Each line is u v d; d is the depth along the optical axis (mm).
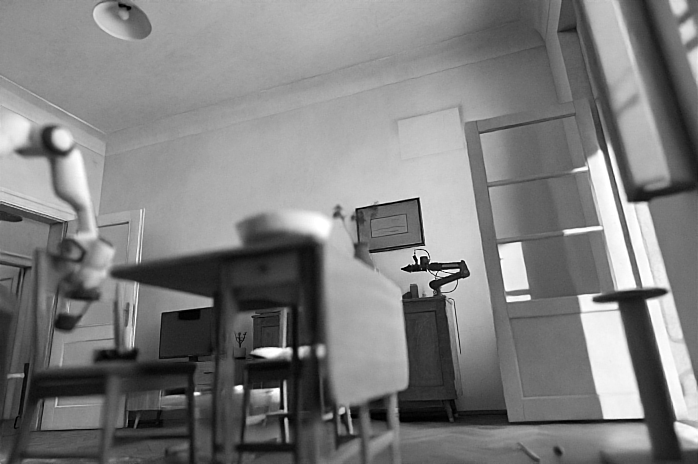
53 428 4114
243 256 1267
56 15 3525
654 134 1526
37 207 4495
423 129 4109
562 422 2744
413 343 3209
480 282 3590
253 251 1241
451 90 4118
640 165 1539
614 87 1650
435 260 3757
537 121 3203
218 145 4874
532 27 3931
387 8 3658
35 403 1441
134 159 5244
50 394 1412
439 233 3805
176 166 4997
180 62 4137
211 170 4815
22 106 4499
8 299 1306
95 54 3970
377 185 4116
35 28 3641
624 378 2637
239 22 3709
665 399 1581
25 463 2428
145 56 4033
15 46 3820
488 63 4066
